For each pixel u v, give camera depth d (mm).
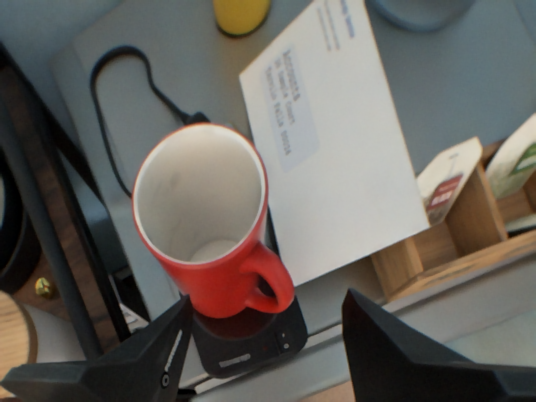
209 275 137
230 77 233
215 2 217
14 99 245
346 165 186
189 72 238
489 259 186
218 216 185
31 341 169
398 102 214
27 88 262
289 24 224
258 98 220
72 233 241
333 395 1026
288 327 213
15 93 244
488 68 203
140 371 84
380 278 217
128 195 247
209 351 226
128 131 249
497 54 202
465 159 164
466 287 216
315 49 196
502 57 202
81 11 261
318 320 230
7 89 245
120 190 253
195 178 153
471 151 160
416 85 211
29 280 250
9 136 196
